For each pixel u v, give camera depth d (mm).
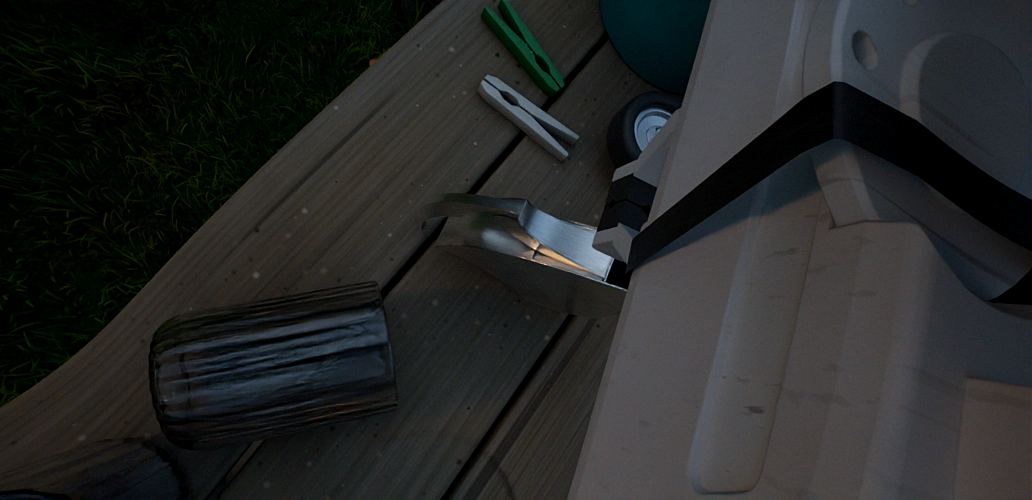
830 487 67
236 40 1045
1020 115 90
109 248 941
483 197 245
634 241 136
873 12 81
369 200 312
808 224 91
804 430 74
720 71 131
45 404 244
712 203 99
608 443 114
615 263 285
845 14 79
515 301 329
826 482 68
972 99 86
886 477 63
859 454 65
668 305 114
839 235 81
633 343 120
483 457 307
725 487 86
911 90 80
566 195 355
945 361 68
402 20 1216
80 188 943
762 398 86
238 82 1072
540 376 327
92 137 963
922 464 64
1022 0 96
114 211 954
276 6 1106
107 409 250
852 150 76
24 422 242
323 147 309
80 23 995
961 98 84
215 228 282
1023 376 74
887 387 66
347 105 318
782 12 116
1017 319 75
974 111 86
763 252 98
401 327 304
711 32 142
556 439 323
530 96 360
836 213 81
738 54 126
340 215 305
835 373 73
